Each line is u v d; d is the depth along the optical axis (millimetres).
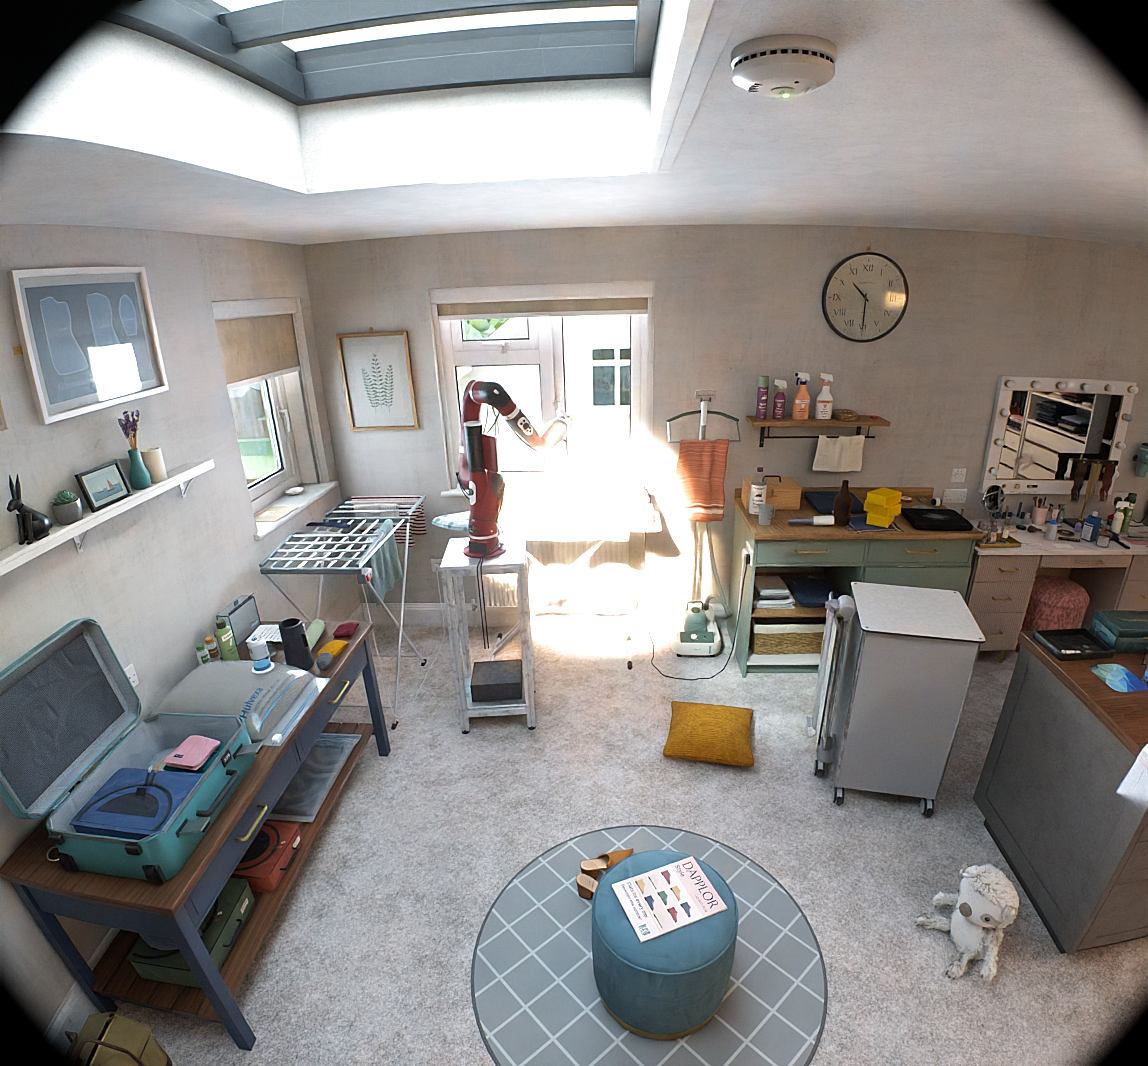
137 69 998
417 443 3746
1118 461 3419
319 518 3616
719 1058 1711
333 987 1937
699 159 1592
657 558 3957
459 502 3879
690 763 2933
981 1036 1680
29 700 1558
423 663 3760
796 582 3670
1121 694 1811
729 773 2863
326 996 1906
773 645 3562
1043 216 2328
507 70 1544
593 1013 1860
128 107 998
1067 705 1936
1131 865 1631
